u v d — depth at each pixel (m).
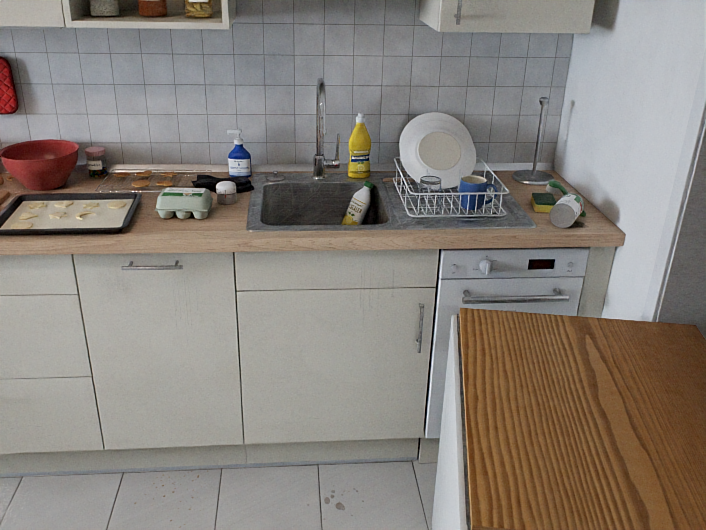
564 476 1.284
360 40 2.310
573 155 2.384
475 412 1.451
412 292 2.088
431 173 2.294
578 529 1.170
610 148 2.109
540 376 1.575
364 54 2.331
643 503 1.227
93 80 2.294
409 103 2.416
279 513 2.216
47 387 2.125
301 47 2.304
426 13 2.175
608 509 1.213
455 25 2.004
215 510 2.222
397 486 2.336
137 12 2.135
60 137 2.366
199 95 2.344
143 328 2.065
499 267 2.058
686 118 1.705
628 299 2.012
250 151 2.442
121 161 2.419
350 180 2.388
